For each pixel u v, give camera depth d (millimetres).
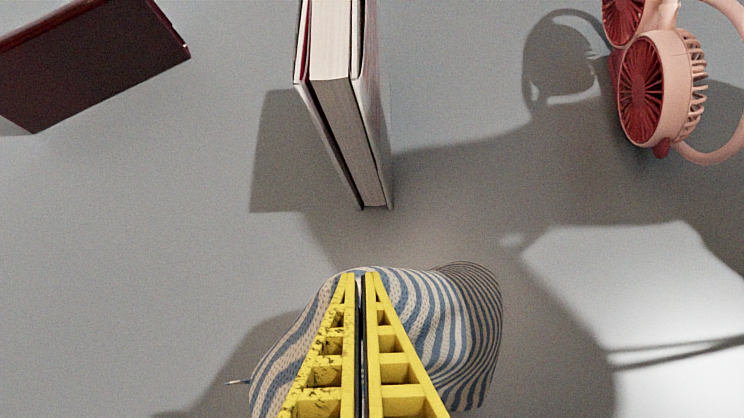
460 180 395
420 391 96
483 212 382
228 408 364
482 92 419
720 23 404
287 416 91
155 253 420
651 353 328
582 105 399
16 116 459
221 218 420
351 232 395
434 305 188
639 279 346
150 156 456
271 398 162
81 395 387
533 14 438
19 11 559
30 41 400
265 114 450
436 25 452
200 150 449
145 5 415
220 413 363
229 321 387
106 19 411
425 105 425
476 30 443
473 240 376
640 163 375
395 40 454
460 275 273
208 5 511
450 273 263
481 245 374
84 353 399
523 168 389
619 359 330
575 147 388
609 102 396
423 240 383
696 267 342
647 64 300
